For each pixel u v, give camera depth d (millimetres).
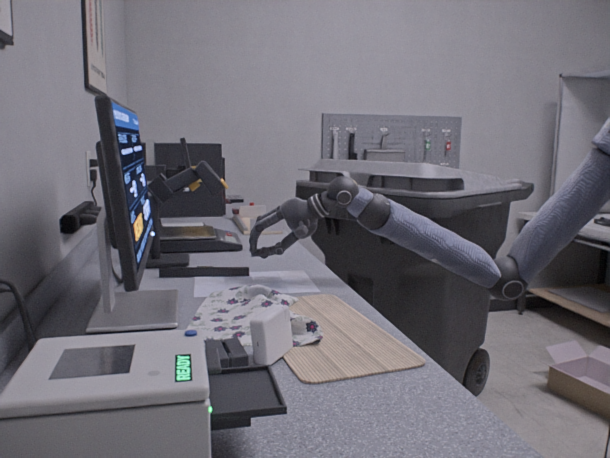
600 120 3482
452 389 761
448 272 2109
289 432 646
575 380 2528
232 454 598
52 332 967
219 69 3174
